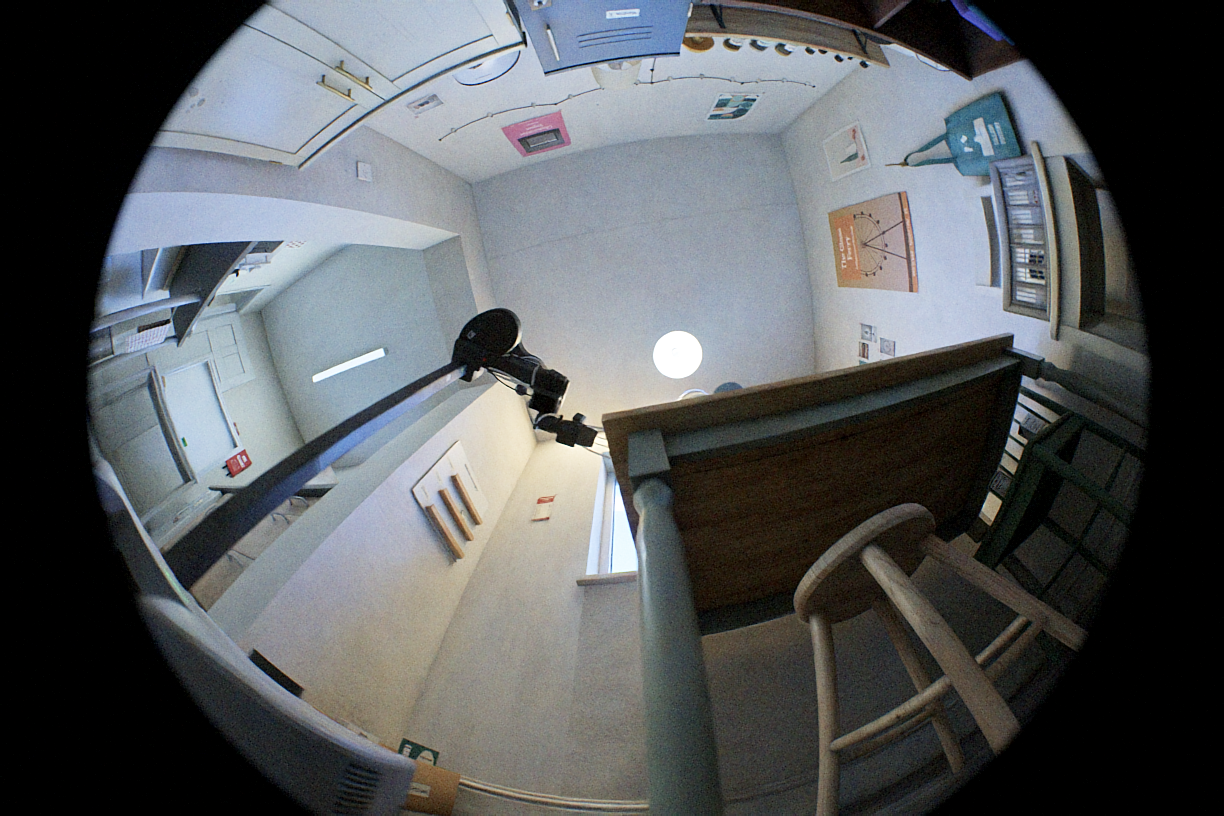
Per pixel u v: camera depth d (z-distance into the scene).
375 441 2.570
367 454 2.628
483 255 1.983
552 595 1.060
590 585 1.089
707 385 2.328
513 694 0.654
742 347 2.226
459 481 1.270
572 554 1.270
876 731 0.134
